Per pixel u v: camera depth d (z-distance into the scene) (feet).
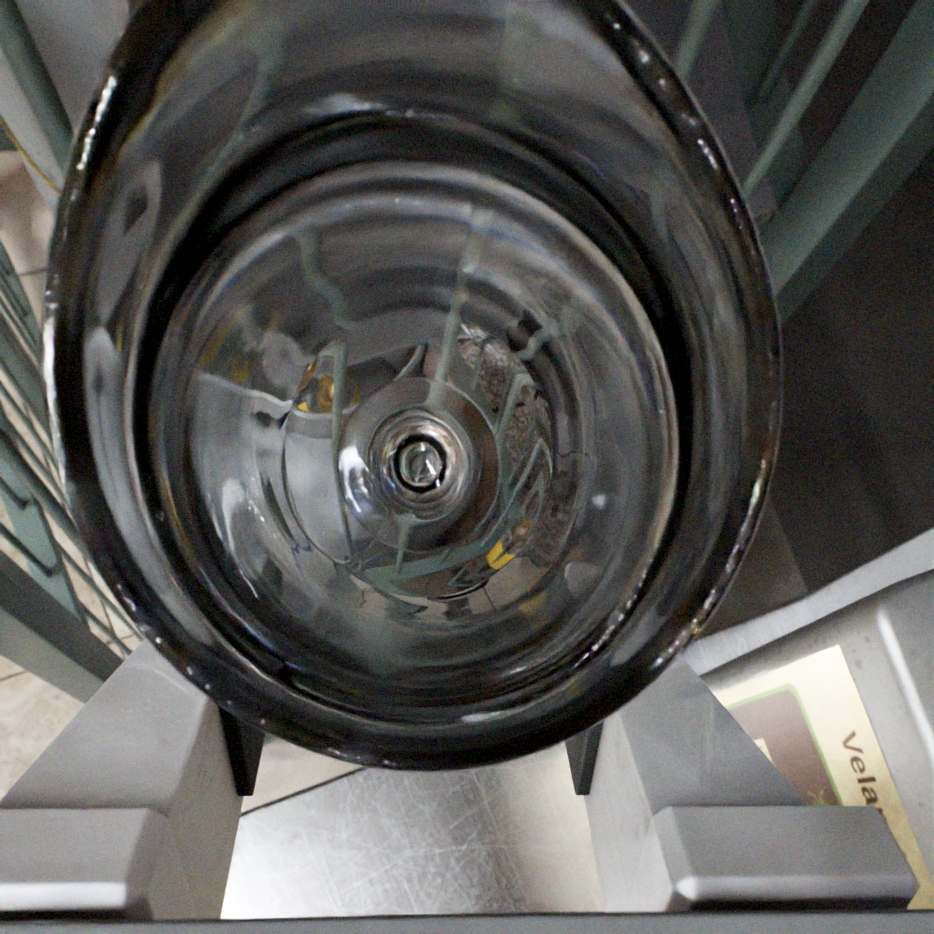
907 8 6.200
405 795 1.547
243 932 0.205
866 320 6.050
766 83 1.393
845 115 1.236
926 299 6.150
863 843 0.262
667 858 0.258
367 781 1.536
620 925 0.213
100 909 0.234
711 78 1.383
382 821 1.536
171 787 0.282
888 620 0.893
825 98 6.084
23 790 0.277
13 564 1.718
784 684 1.094
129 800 0.276
